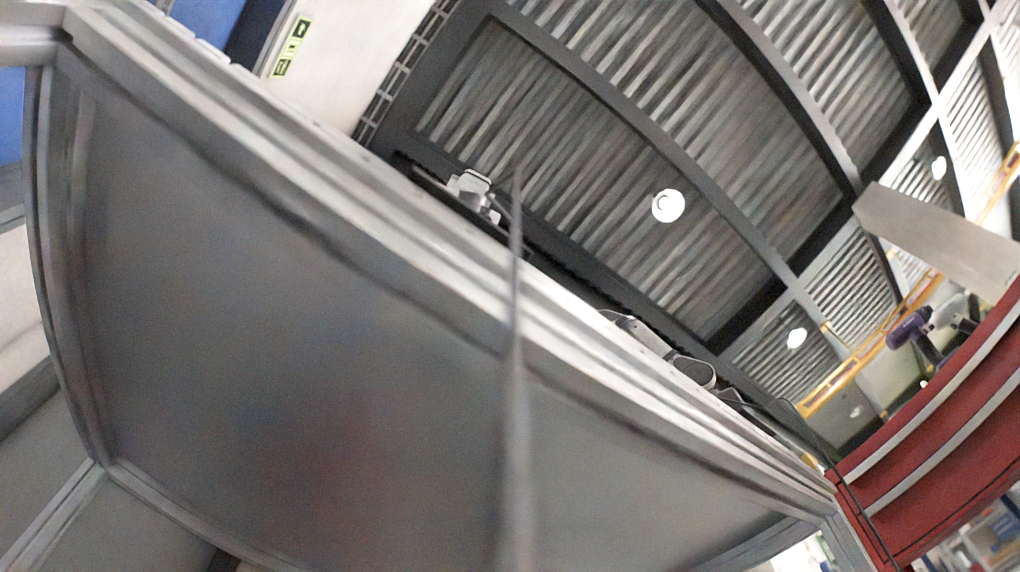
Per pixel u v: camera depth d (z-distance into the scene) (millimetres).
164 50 162
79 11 112
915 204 3302
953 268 2697
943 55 3382
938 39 3319
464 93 4117
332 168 215
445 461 364
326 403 325
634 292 5387
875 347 4217
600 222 4935
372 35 2145
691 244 5129
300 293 267
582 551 495
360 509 429
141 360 311
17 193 472
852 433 7894
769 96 4070
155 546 612
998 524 3151
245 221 187
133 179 214
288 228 191
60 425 595
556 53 3536
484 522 435
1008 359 380
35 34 99
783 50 3807
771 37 3750
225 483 431
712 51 3903
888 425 577
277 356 298
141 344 299
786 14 3579
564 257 4631
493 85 4082
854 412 6568
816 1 3434
